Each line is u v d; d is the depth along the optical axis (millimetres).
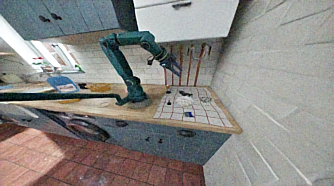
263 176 251
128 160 920
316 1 179
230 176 406
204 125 375
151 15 398
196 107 506
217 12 351
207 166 712
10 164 930
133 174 807
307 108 179
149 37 288
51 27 510
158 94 707
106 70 988
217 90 661
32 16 491
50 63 1317
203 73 787
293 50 211
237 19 476
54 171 855
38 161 947
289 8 230
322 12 171
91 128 734
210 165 653
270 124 247
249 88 338
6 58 1206
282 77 229
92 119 705
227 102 494
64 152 1029
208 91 720
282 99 225
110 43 339
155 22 411
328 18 161
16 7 478
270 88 258
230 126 362
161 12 385
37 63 1147
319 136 158
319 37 170
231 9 338
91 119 708
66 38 598
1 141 1212
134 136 663
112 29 463
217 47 643
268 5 293
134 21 547
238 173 352
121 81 1049
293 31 215
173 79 857
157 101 596
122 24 452
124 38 322
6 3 475
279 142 221
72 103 620
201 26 388
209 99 571
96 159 942
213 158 612
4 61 1258
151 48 308
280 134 221
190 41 485
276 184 220
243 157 335
